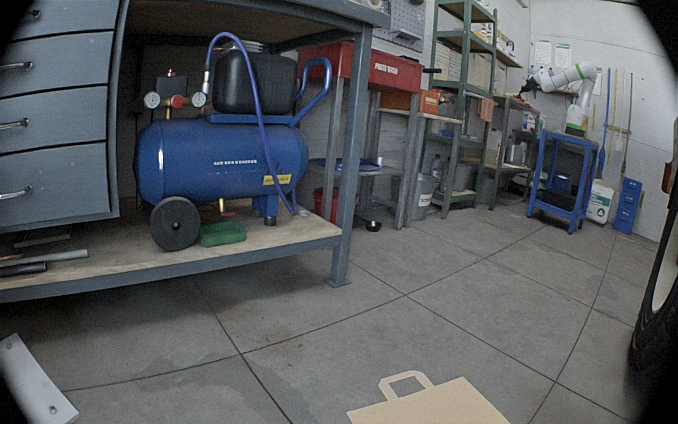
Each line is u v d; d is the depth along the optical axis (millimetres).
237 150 825
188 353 705
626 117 2216
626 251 1719
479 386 677
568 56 2614
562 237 1893
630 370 622
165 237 744
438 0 1854
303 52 1380
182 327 795
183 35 1057
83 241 732
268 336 825
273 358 745
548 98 2949
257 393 627
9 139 398
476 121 2584
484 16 1937
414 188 1713
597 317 942
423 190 1832
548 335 865
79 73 468
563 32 2575
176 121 766
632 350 649
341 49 1181
